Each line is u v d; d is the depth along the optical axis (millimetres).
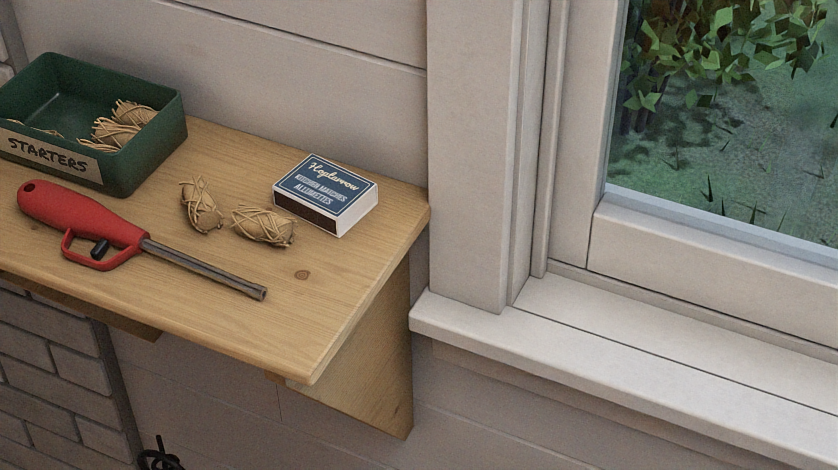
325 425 1325
